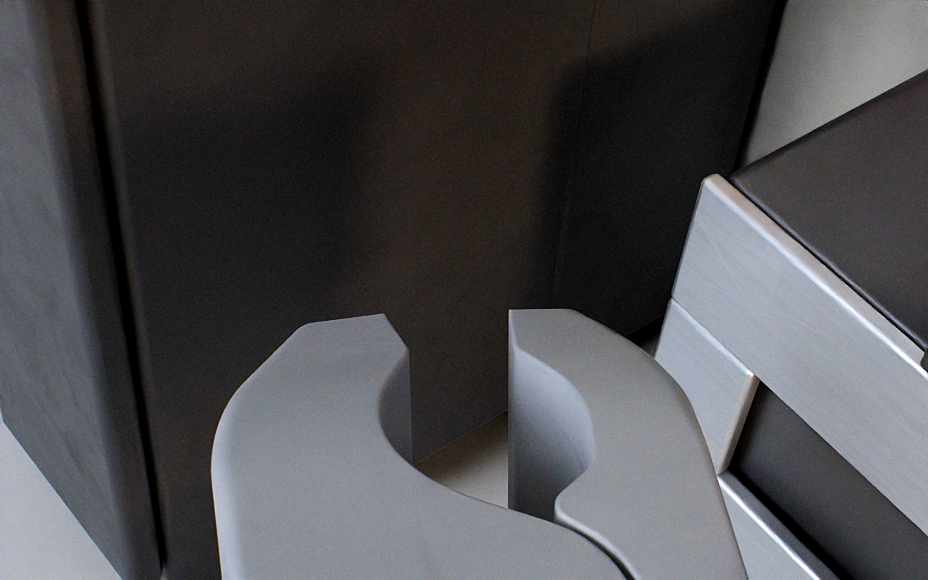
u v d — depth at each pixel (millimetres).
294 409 220
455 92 436
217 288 414
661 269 605
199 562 493
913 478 358
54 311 402
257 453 207
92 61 338
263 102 382
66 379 424
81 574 548
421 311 496
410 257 472
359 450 209
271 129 390
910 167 390
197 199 386
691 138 556
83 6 328
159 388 423
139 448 433
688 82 529
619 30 478
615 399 227
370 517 195
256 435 212
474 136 457
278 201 410
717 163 583
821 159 385
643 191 554
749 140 594
